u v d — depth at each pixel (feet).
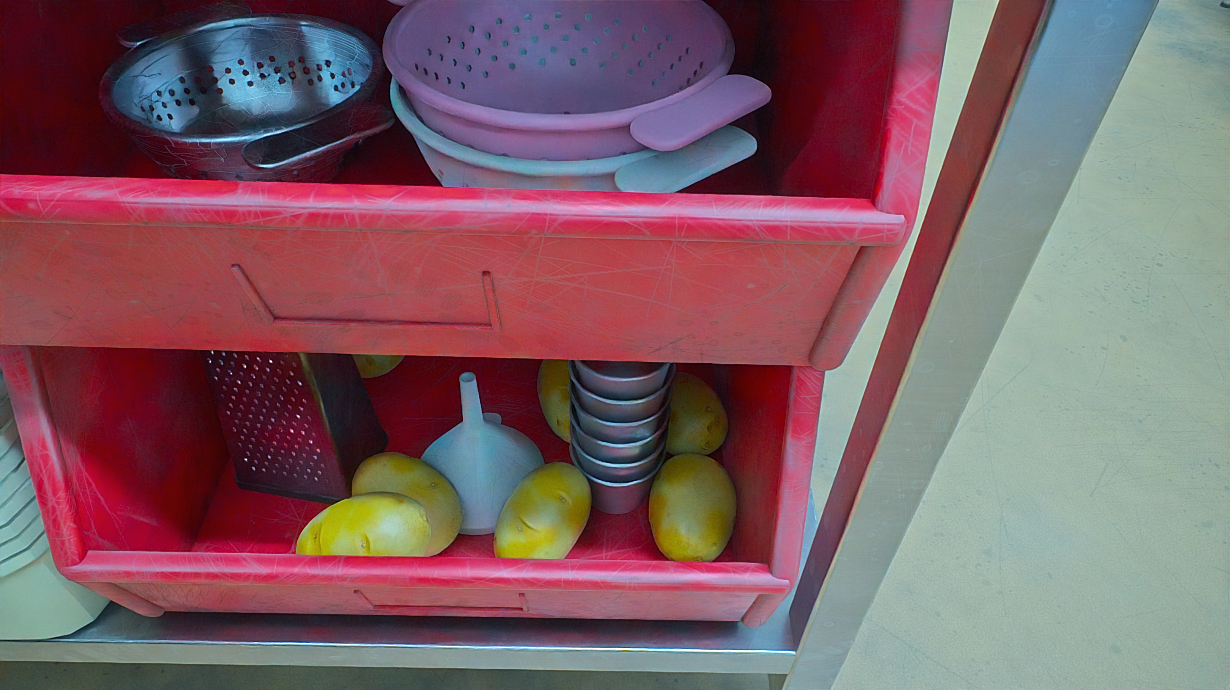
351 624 2.114
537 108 1.815
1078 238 4.282
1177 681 2.639
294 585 1.747
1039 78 1.024
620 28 1.786
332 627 2.107
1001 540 2.991
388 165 1.857
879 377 1.506
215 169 1.553
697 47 1.662
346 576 1.722
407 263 1.214
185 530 2.159
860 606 1.909
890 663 2.658
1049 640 2.726
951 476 3.187
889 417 1.463
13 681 2.548
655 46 1.757
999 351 3.679
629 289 1.262
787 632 2.128
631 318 1.336
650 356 1.445
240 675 2.579
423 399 2.585
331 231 1.150
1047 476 3.199
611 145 1.385
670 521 2.088
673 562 1.760
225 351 1.988
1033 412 3.429
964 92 5.360
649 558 2.210
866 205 1.105
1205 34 6.075
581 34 1.811
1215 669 2.670
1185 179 4.699
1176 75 5.602
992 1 6.404
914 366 1.371
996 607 2.805
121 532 1.868
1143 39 5.989
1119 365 3.635
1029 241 1.194
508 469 2.245
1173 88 5.469
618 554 2.216
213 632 2.090
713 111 1.349
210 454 2.289
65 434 1.664
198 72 1.837
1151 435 3.357
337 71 1.880
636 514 2.306
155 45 1.745
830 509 1.803
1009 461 3.246
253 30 1.858
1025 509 3.088
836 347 1.367
